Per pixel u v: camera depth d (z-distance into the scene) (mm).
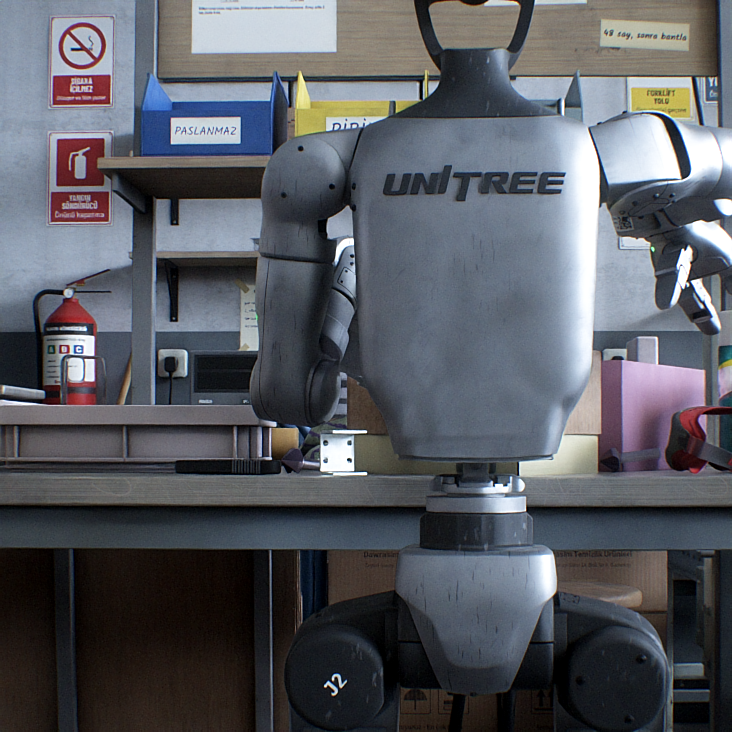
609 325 4848
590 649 1290
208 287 4897
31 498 1589
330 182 1327
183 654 2385
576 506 1571
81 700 2397
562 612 1313
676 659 4796
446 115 1301
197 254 4661
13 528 1613
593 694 1294
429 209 1287
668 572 4076
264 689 2359
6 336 4913
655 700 1291
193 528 1606
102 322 4904
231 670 2384
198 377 4698
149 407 1740
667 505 1567
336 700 1312
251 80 4909
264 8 2279
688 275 1662
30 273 4919
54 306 4912
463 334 1285
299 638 1334
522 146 1286
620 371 1838
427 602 1287
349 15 2275
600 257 4858
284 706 2386
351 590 2840
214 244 4902
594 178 1296
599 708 1295
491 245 1282
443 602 1285
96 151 4926
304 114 2029
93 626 2387
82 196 4921
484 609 1281
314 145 1328
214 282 4897
